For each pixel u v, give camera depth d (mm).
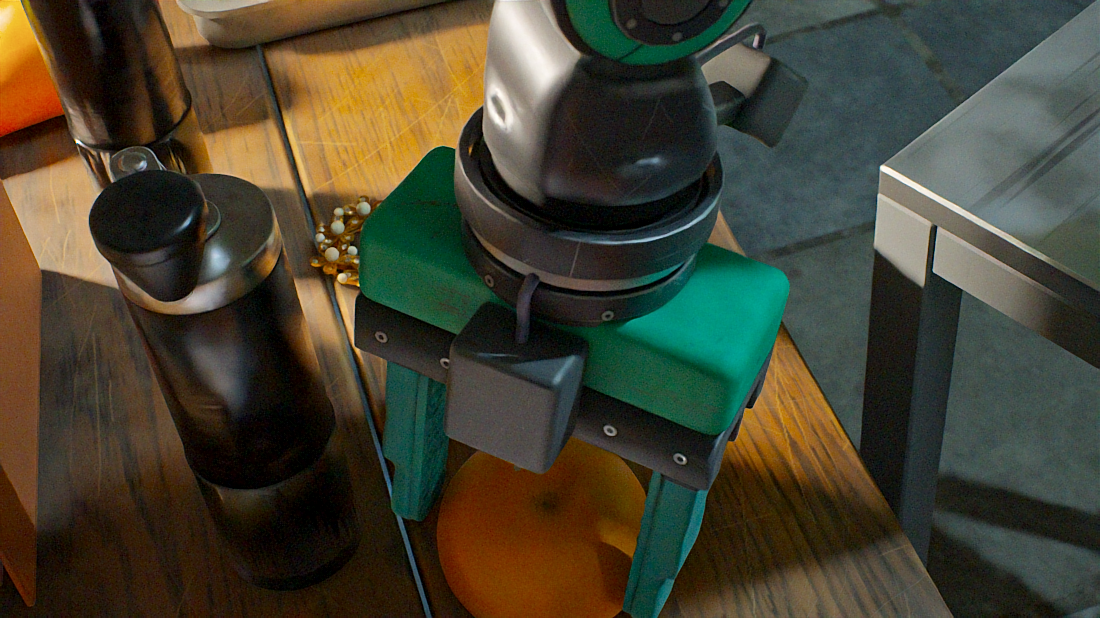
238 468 520
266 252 473
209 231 472
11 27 728
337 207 711
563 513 508
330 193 718
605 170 387
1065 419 1678
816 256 1873
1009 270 660
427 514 534
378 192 716
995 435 1672
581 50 367
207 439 512
